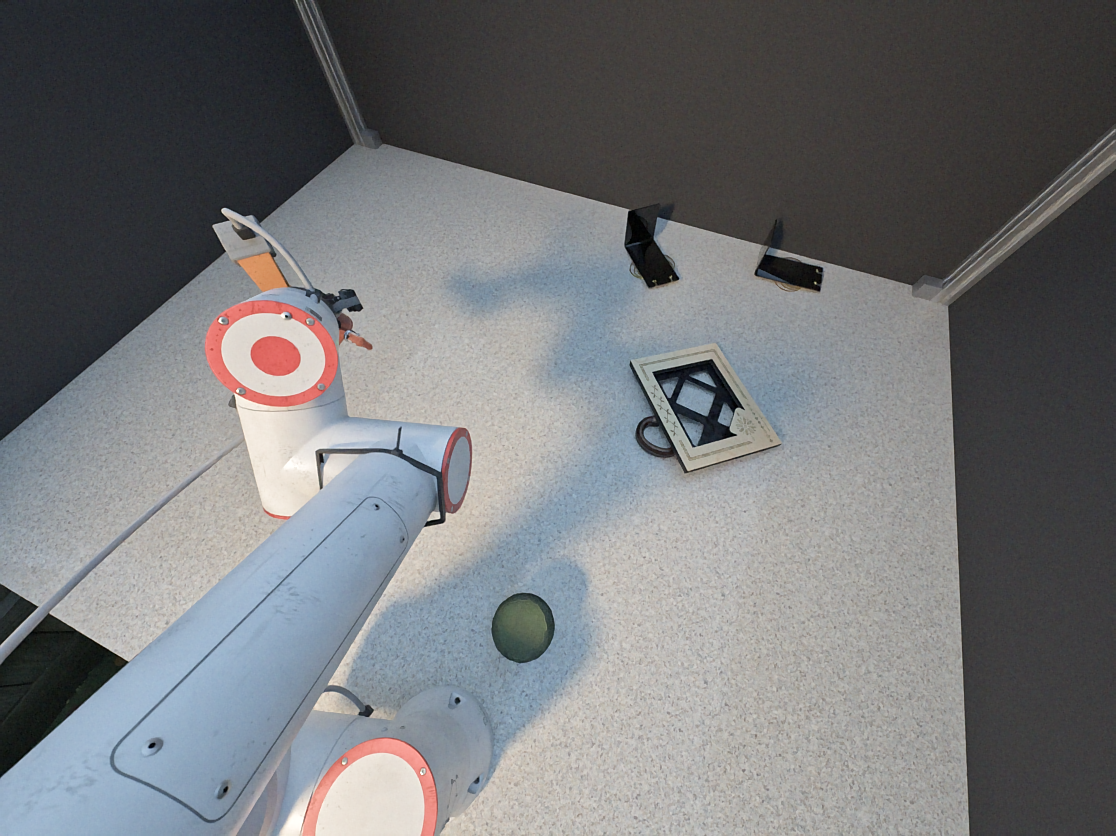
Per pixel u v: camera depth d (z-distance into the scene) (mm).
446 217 1036
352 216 1034
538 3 773
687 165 912
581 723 546
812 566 644
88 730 131
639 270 937
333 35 979
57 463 712
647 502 690
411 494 286
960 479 704
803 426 762
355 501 250
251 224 328
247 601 179
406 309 889
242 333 273
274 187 1020
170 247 864
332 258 961
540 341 851
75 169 700
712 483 708
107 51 687
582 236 1007
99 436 738
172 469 709
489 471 714
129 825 118
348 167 1132
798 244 962
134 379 796
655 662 580
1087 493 509
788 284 937
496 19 822
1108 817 391
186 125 818
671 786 516
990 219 779
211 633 164
